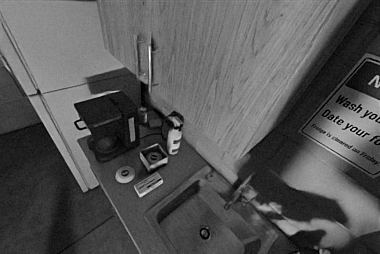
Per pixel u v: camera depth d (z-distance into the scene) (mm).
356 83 482
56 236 1475
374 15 417
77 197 1727
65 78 989
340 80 509
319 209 712
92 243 1479
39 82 916
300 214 790
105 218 1631
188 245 950
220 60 407
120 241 1519
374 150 508
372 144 506
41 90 945
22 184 1736
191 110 563
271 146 766
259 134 482
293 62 298
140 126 1320
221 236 1008
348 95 504
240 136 451
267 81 344
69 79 1007
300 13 266
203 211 1096
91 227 1561
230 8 343
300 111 623
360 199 589
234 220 986
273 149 764
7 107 1993
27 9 732
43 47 842
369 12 421
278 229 922
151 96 1424
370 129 497
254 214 958
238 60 373
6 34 736
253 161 877
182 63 509
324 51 393
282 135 708
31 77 890
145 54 640
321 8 247
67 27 858
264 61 334
